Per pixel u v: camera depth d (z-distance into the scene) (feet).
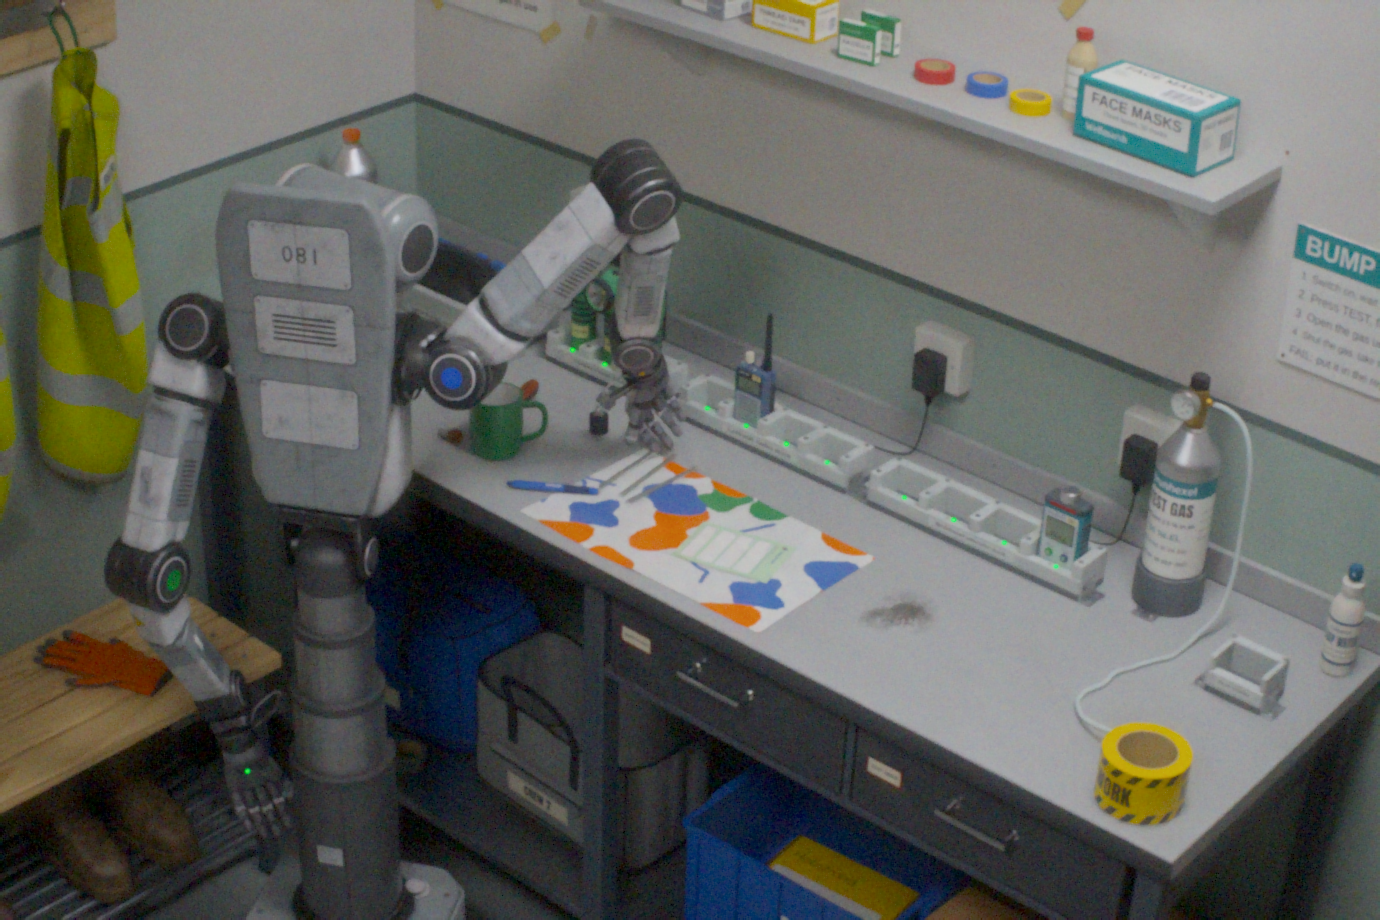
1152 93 9.225
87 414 11.616
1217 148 9.219
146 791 12.369
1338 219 9.263
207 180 12.131
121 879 11.945
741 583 10.210
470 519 10.835
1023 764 9.086
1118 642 9.878
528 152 12.611
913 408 11.332
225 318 9.850
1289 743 9.235
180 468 10.135
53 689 11.809
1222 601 9.912
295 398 9.949
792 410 11.269
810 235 11.389
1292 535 10.005
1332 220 9.285
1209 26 9.357
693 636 10.014
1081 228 10.221
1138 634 9.937
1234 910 11.015
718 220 11.793
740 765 12.842
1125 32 9.665
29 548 12.064
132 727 11.550
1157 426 10.178
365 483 10.073
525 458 11.148
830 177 11.157
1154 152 9.239
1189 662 9.751
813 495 10.920
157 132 11.737
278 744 13.920
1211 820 8.776
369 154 13.004
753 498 10.863
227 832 13.139
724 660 10.093
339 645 10.520
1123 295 10.194
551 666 12.866
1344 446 9.645
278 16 12.086
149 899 12.568
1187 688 9.577
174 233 12.086
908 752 9.493
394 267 9.581
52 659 11.895
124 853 12.046
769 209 11.517
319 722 10.711
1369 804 10.208
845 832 11.955
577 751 11.777
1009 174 10.393
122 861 11.982
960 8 10.233
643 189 9.450
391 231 9.666
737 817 11.711
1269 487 10.003
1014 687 9.561
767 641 9.818
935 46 10.414
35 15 10.752
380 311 9.632
